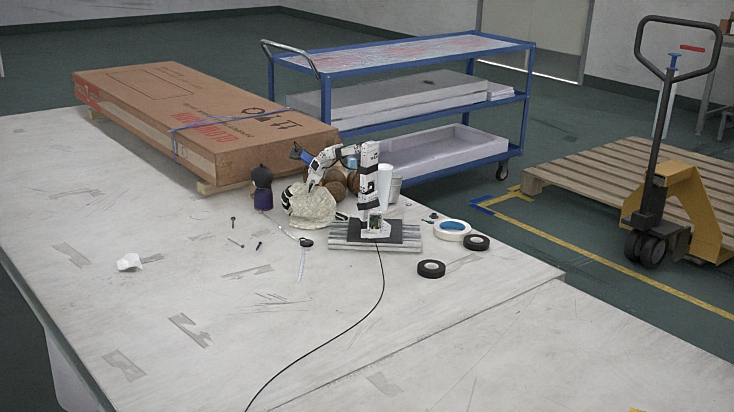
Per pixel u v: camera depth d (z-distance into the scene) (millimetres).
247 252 1979
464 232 2080
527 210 4125
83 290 1765
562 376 1491
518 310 1731
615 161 4533
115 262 1905
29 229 2079
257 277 1849
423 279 1862
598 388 1456
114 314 1667
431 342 1594
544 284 1854
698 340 2916
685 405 1413
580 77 7080
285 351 1548
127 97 2867
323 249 2008
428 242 2067
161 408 1365
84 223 2127
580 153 4664
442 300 1765
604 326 1674
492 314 1711
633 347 1597
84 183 2423
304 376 1468
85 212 2201
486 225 3915
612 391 1448
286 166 2456
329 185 2279
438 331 1637
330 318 1676
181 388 1422
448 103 4028
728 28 5395
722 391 1458
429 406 1390
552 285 1850
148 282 1810
